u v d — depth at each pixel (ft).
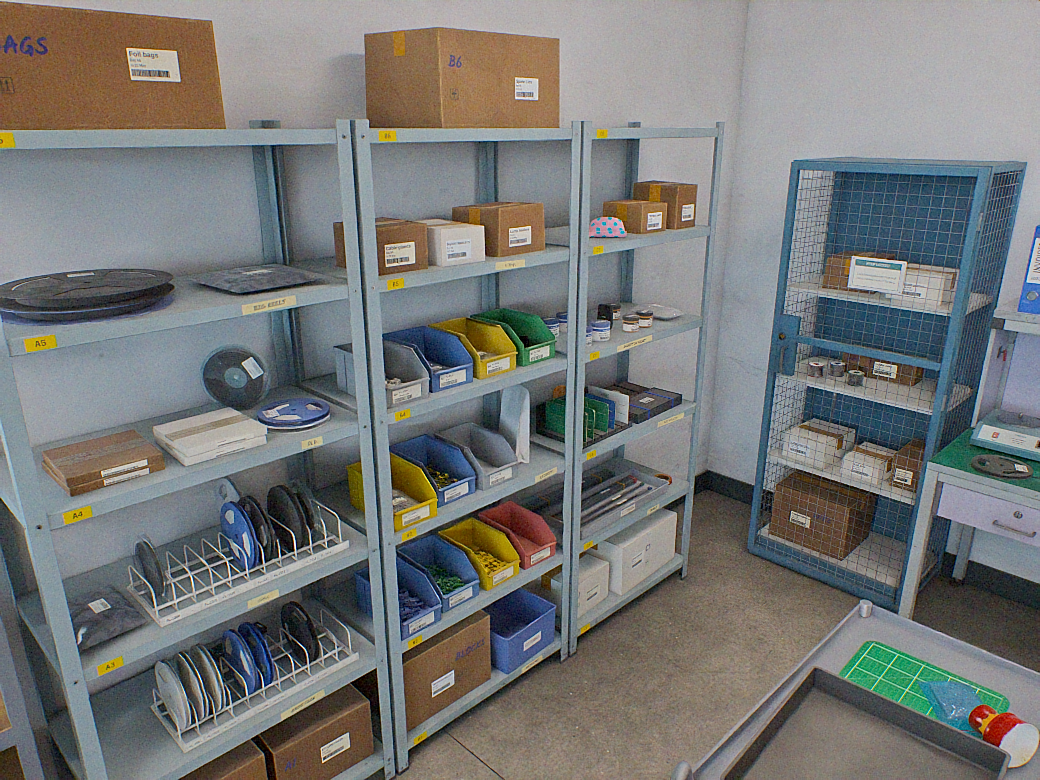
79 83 4.459
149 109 4.751
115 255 6.040
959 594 10.740
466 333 8.164
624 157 10.112
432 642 7.897
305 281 5.881
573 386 8.240
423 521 7.195
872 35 10.201
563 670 9.246
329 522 7.178
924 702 4.781
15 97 4.263
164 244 6.280
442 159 8.045
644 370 11.628
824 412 11.857
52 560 4.904
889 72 10.160
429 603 7.786
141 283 5.190
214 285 5.713
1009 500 8.135
